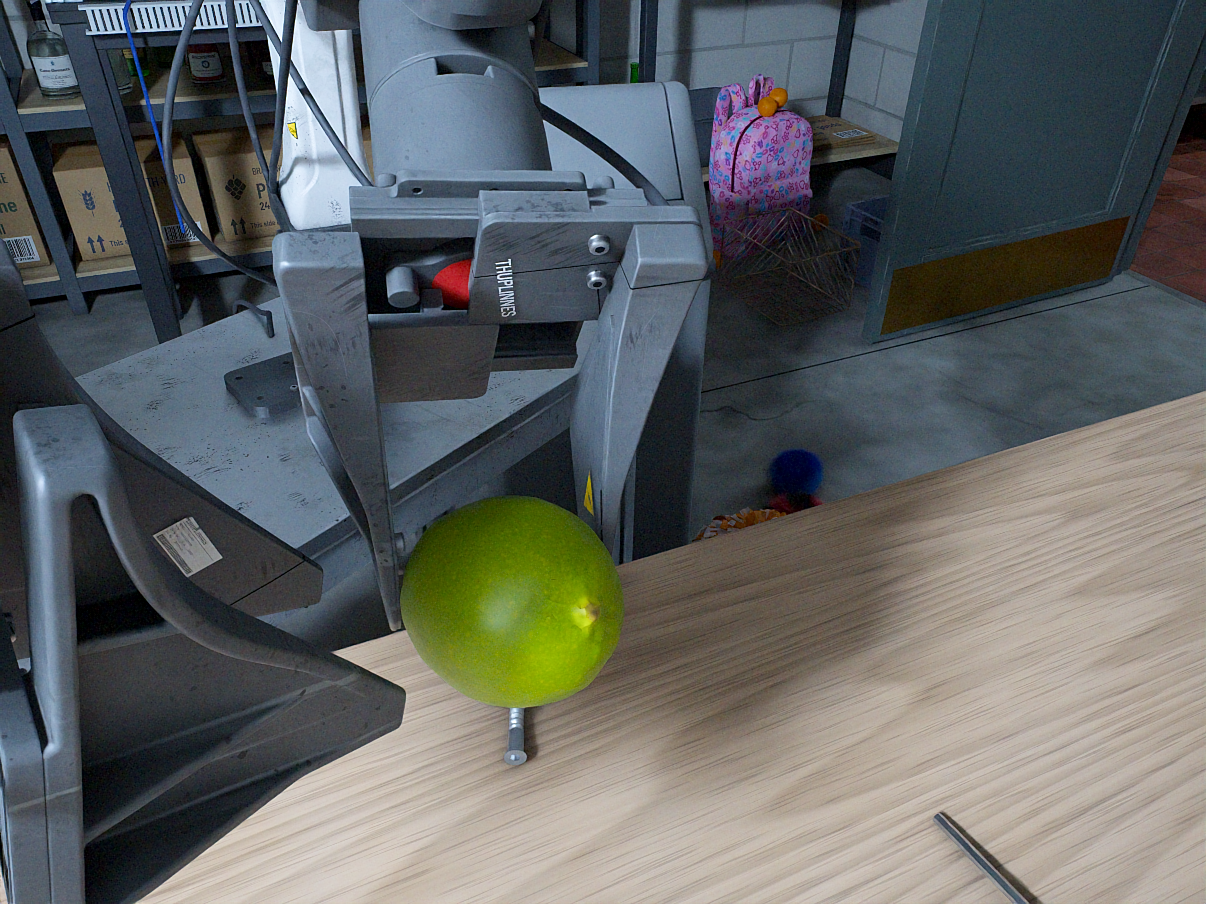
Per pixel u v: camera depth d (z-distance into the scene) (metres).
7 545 0.213
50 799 0.156
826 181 3.641
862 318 2.678
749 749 0.419
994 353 2.514
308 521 0.624
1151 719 0.437
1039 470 0.598
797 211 2.820
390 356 0.292
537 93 0.308
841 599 0.499
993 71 2.238
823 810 0.395
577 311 0.284
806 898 0.363
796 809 0.395
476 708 0.436
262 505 0.637
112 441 0.214
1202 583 0.514
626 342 0.265
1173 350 2.536
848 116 3.808
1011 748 0.422
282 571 0.257
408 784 0.402
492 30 0.294
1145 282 2.888
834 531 0.545
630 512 0.969
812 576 0.513
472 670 0.253
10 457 0.204
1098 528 0.551
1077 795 0.403
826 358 2.483
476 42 0.289
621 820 0.389
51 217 2.472
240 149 2.681
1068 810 0.397
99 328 2.567
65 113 2.366
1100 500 0.573
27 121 2.343
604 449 0.280
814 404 2.292
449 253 0.273
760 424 2.215
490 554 0.252
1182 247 3.120
